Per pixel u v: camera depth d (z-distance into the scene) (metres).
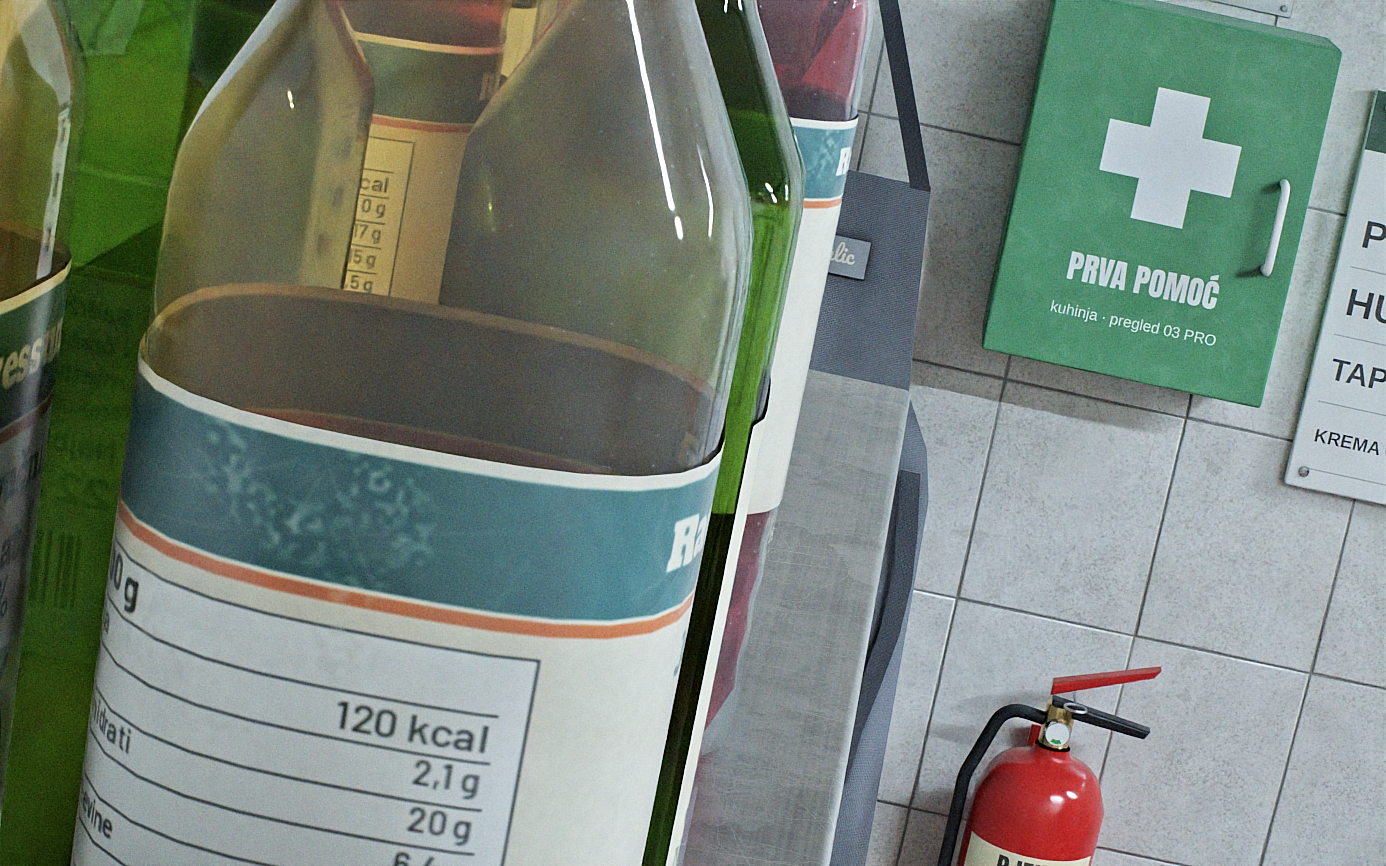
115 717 0.384
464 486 0.364
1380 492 3.107
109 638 0.386
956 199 3.104
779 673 0.836
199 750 0.376
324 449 0.363
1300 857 3.229
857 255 3.050
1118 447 3.146
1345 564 3.146
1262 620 3.171
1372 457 3.100
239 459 0.366
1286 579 3.158
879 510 1.026
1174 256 2.953
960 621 3.212
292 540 0.367
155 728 0.378
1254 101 2.907
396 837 0.376
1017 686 3.222
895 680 3.169
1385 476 3.103
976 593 3.202
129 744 0.382
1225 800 3.224
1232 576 3.164
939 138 3.091
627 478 0.369
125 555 0.381
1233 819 3.228
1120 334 2.979
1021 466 3.163
